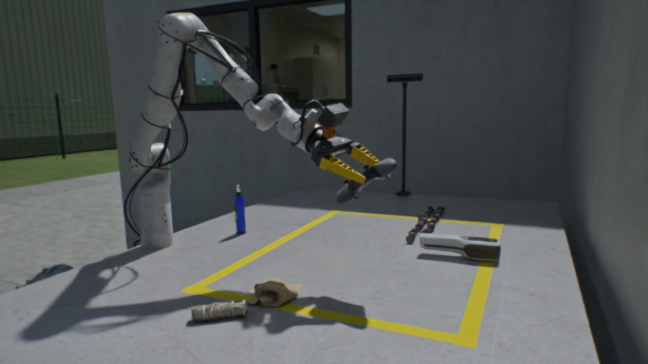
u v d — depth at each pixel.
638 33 0.902
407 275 1.153
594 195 1.339
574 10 2.389
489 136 2.761
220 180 3.678
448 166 2.893
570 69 2.411
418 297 1.018
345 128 3.148
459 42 2.747
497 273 1.155
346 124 3.140
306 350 0.804
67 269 3.040
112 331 0.890
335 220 1.738
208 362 0.772
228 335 0.863
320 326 0.891
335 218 1.770
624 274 0.901
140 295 1.062
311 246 1.413
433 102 2.868
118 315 0.959
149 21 3.720
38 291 1.100
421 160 2.960
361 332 0.864
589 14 1.725
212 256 1.336
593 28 1.585
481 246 1.230
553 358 0.764
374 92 3.019
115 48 3.924
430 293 1.039
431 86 2.858
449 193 2.918
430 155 2.930
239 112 3.495
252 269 1.219
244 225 1.569
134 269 1.239
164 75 1.219
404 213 1.830
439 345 0.812
